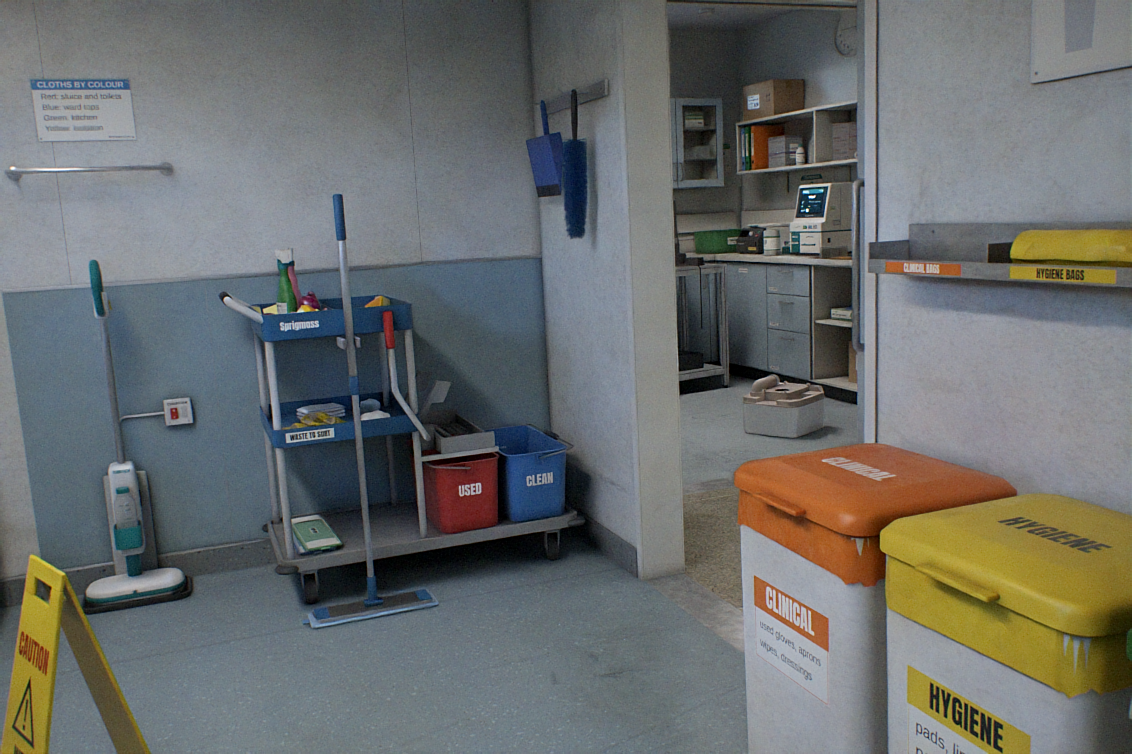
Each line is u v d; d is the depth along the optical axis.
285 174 3.626
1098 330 1.617
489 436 3.434
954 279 1.904
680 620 3.077
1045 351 1.721
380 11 3.667
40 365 3.421
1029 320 1.746
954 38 1.838
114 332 3.491
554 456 3.548
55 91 3.321
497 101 3.872
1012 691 1.336
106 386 3.506
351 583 3.540
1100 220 1.591
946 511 1.592
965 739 1.432
